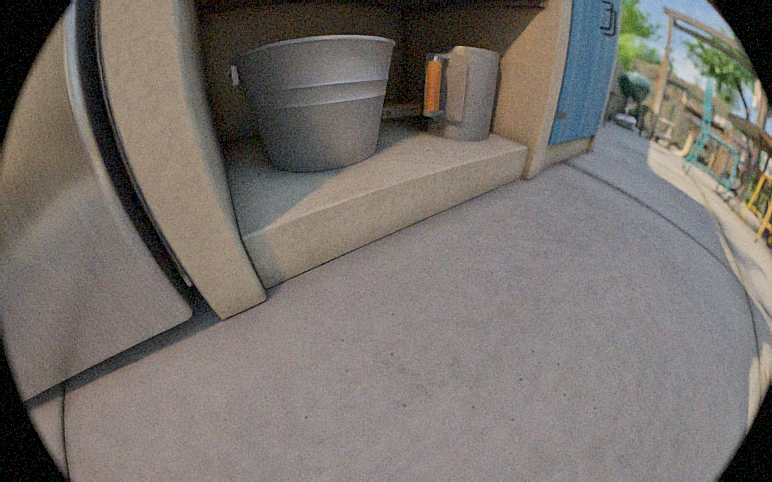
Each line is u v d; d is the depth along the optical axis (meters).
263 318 0.270
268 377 0.215
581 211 0.477
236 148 0.524
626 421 0.151
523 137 0.540
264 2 0.384
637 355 0.208
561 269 0.336
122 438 0.114
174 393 0.179
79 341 0.114
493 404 0.197
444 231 0.407
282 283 0.315
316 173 0.372
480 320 0.274
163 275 0.176
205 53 0.397
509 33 0.426
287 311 0.280
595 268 0.335
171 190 0.158
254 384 0.206
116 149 0.130
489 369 0.226
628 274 0.320
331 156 0.363
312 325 0.267
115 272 0.134
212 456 0.140
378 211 0.353
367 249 0.370
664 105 3.079
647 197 0.593
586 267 0.338
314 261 0.330
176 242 0.181
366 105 0.337
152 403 0.161
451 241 0.386
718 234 0.444
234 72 0.271
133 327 0.163
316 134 0.328
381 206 0.351
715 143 1.422
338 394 0.208
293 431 0.176
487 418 0.187
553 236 0.401
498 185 0.532
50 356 0.080
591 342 0.236
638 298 0.278
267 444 0.162
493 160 0.465
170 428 0.148
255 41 0.456
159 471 0.107
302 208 0.291
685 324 0.221
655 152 1.532
